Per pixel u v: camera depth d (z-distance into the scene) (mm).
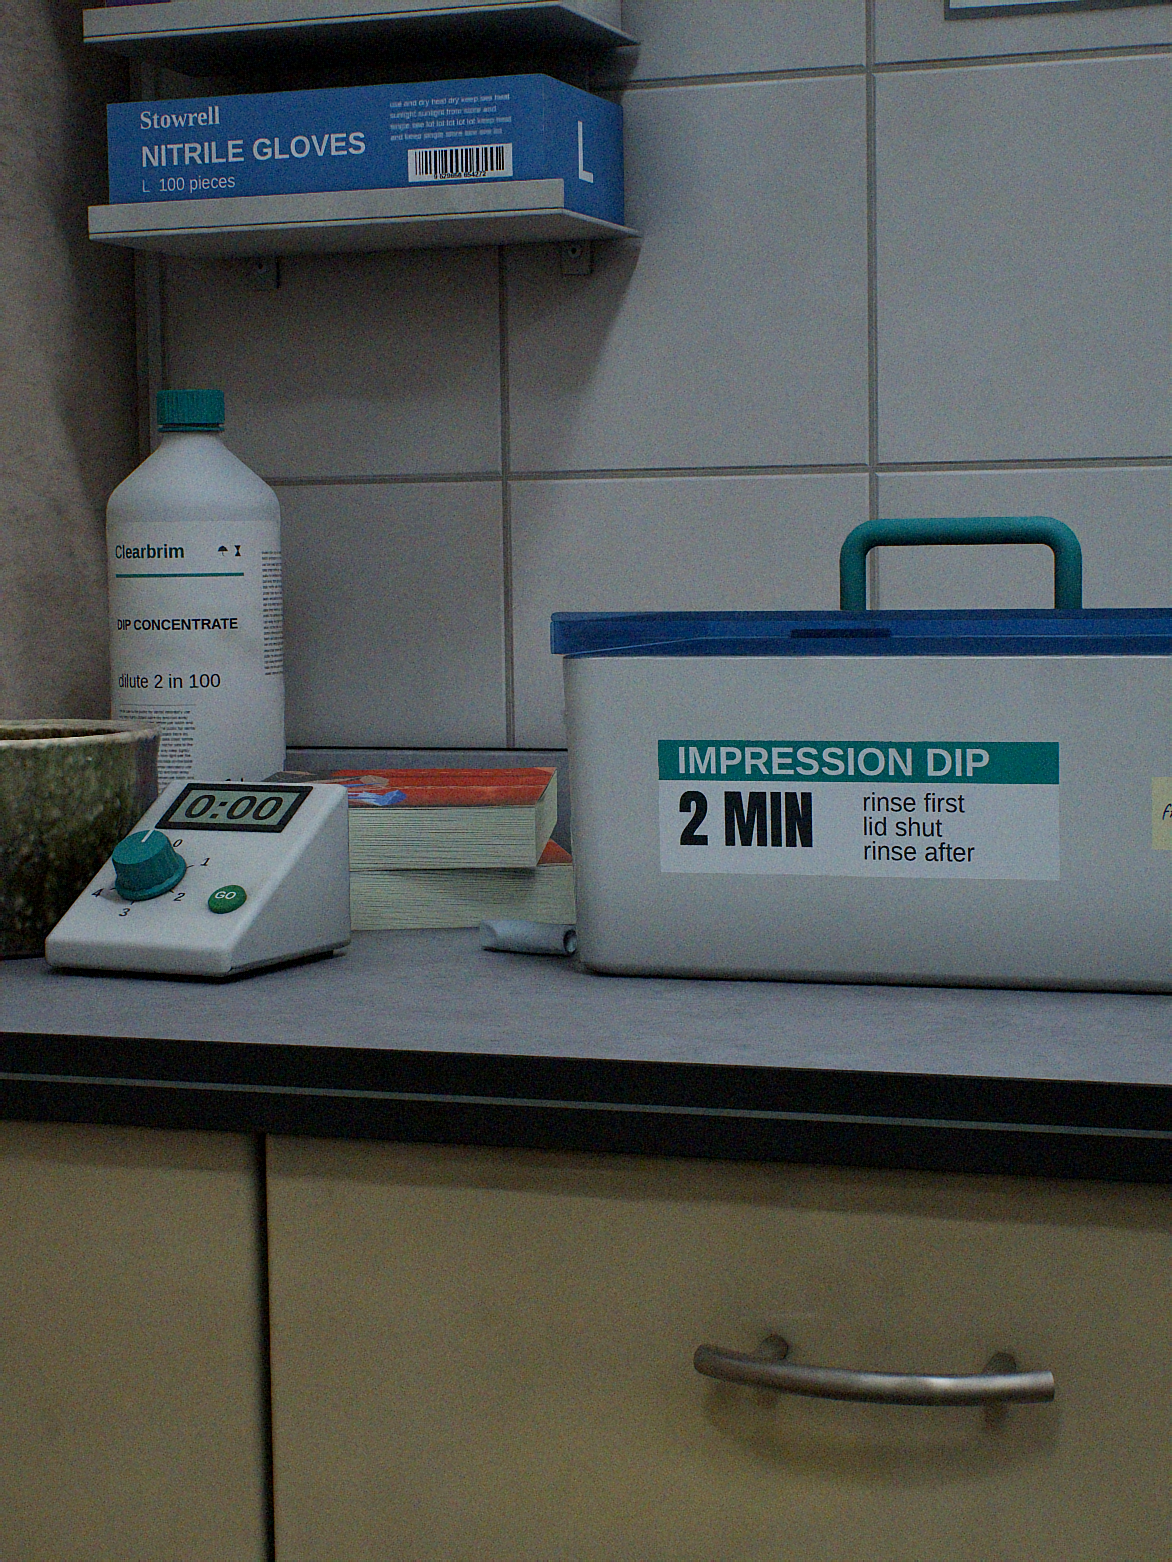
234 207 1499
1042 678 1076
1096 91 1479
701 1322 977
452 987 1123
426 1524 1016
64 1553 1064
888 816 1099
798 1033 1006
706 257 1552
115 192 1524
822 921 1112
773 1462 973
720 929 1125
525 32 1506
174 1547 1049
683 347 1560
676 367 1562
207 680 1499
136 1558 1054
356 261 1617
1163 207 1473
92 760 1218
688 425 1562
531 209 1447
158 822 1218
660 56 1552
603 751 1132
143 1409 1049
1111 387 1488
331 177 1484
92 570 1628
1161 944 1074
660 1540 988
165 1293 1042
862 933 1108
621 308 1569
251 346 1641
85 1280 1053
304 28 1485
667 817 1126
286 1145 1022
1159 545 1486
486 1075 974
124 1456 1053
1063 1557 943
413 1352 1012
